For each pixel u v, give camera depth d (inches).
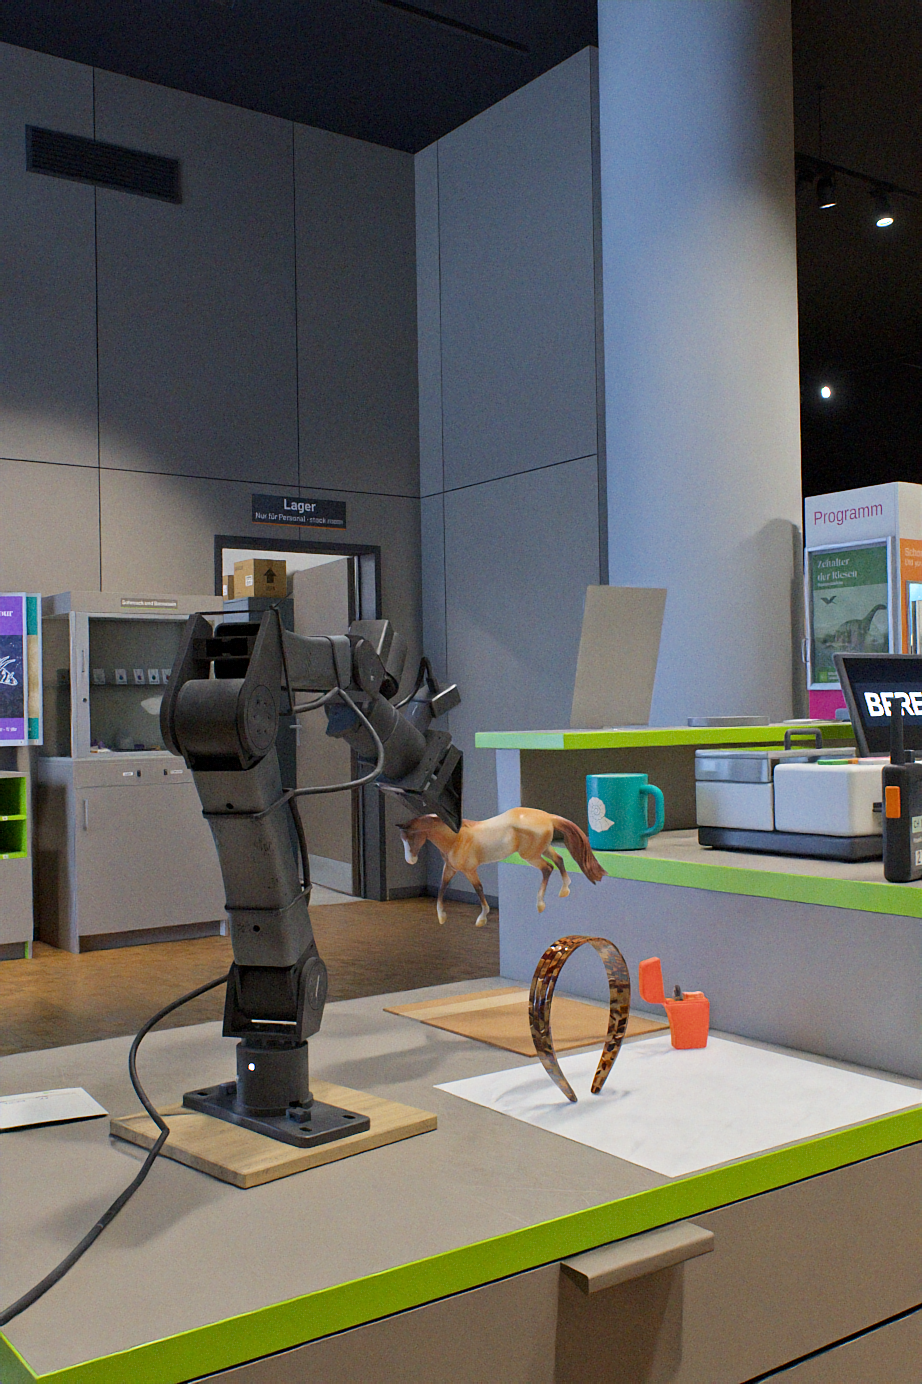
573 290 280.67
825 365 540.21
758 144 239.97
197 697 43.33
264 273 304.01
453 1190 41.25
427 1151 44.96
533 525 292.02
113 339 282.85
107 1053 58.85
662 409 240.13
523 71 287.03
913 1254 48.41
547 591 288.28
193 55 277.50
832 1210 45.88
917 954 52.67
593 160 276.07
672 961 63.68
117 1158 44.81
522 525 295.15
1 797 262.71
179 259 291.98
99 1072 55.72
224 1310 33.21
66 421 276.57
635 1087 51.98
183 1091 52.67
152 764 263.98
